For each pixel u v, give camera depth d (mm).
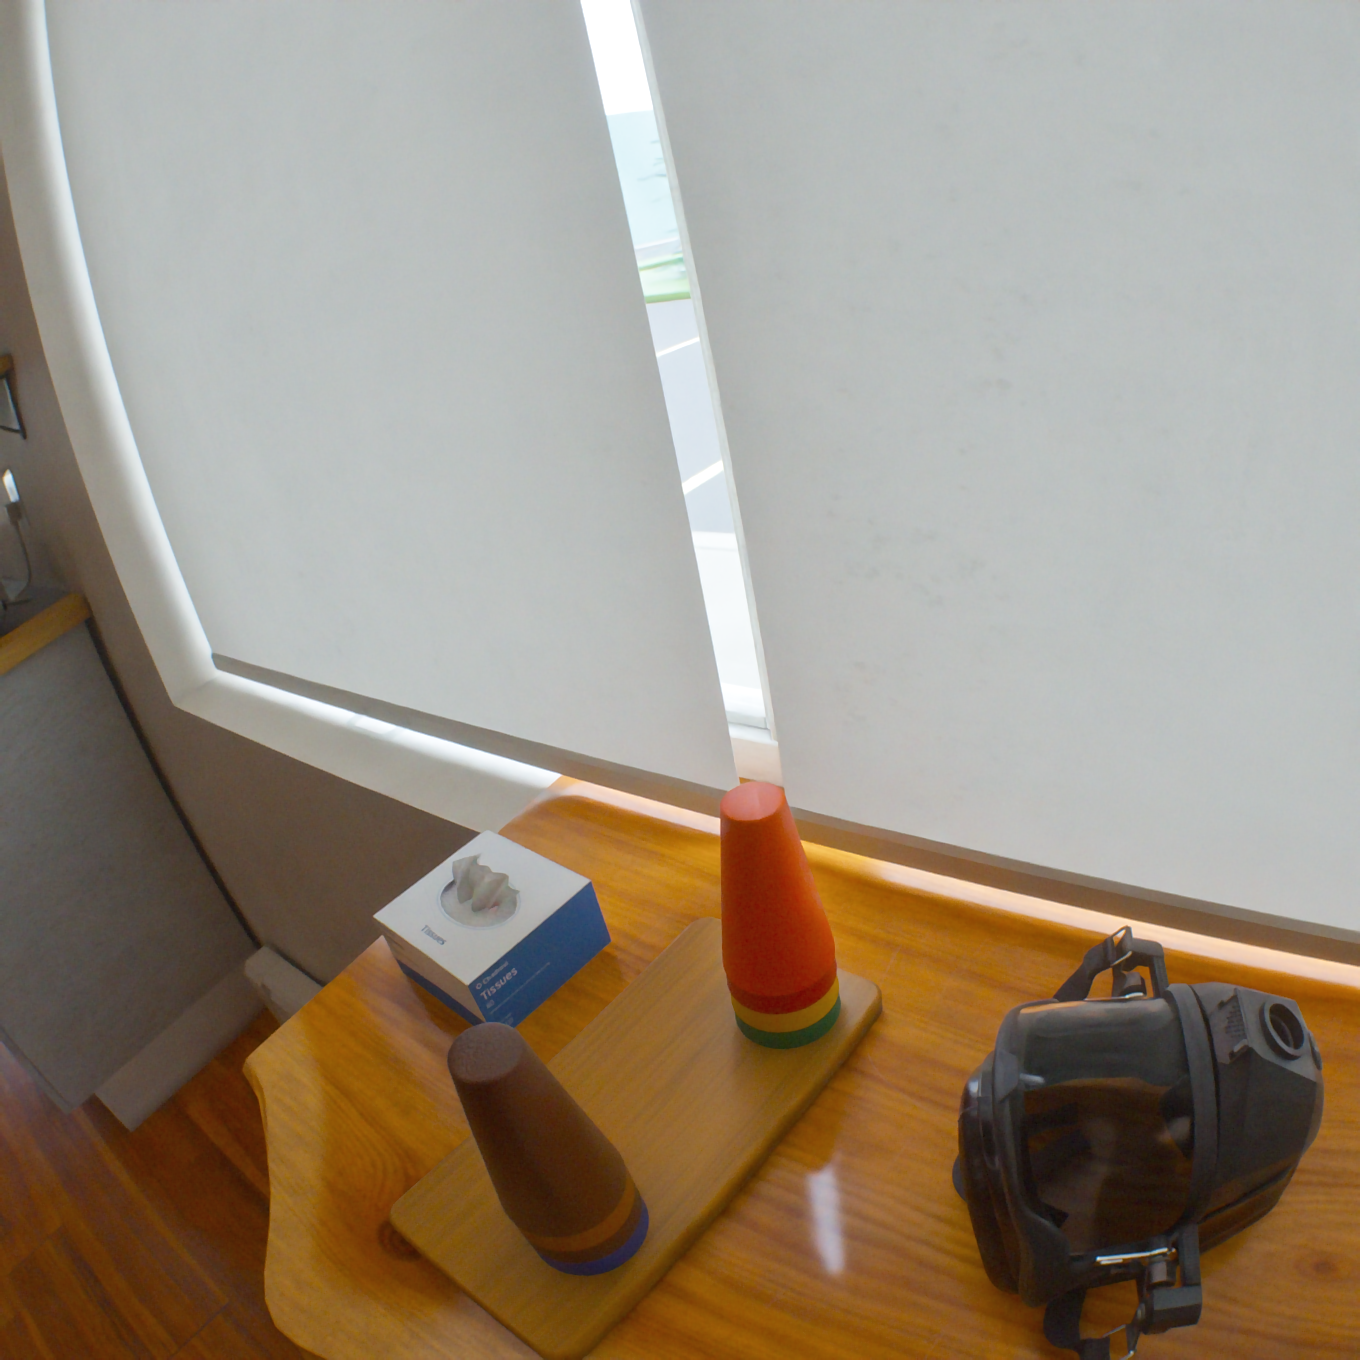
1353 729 383
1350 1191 326
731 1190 436
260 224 658
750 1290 390
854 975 547
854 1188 433
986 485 451
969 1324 346
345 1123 522
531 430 615
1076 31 288
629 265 498
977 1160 364
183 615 1159
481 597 747
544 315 553
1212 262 318
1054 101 317
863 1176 439
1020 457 431
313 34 509
